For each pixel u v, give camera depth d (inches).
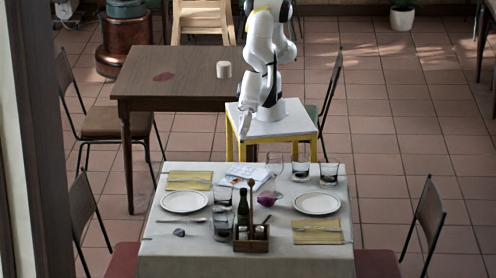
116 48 293.78
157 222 158.27
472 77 295.35
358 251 171.59
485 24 283.06
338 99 281.56
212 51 231.45
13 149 81.61
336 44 323.94
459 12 347.81
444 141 255.11
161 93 208.15
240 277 149.39
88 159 247.96
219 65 214.53
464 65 304.48
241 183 169.30
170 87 211.18
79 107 278.36
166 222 158.23
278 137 187.33
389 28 337.89
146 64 224.07
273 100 175.16
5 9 76.51
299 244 151.38
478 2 319.92
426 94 283.89
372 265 167.48
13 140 81.27
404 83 291.85
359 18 348.27
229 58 227.01
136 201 227.60
